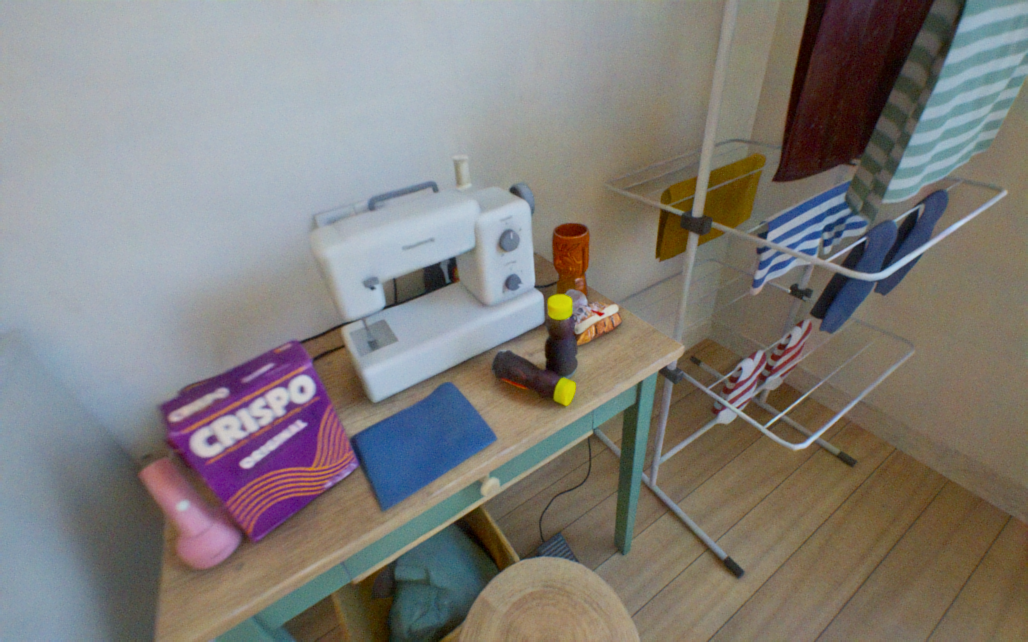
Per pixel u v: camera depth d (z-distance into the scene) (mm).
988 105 743
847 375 1514
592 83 1063
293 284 891
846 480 1371
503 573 792
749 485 1387
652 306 1648
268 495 557
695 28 1160
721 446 1514
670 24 1110
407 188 736
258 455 534
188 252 768
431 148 920
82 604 590
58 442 672
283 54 716
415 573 1088
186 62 658
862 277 676
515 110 985
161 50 638
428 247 707
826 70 689
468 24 850
